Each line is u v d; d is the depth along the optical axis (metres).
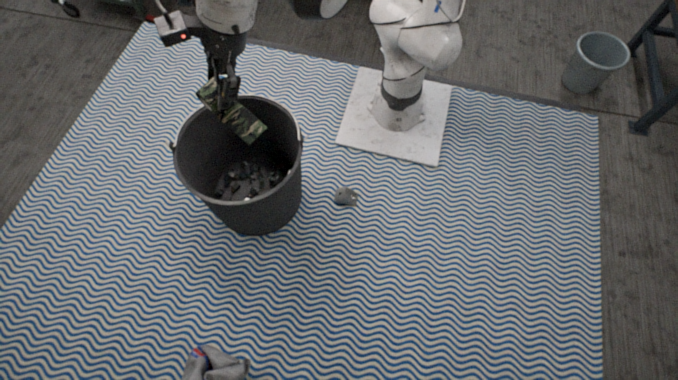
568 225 1.107
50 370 0.948
